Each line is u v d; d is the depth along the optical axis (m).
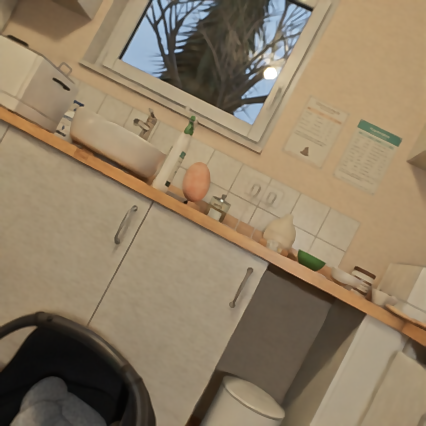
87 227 1.604
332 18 2.174
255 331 2.090
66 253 1.603
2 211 1.637
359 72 2.142
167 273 1.565
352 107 2.131
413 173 2.082
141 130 2.087
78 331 0.999
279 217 2.121
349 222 2.088
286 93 2.287
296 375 2.058
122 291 1.575
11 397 1.155
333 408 1.482
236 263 1.547
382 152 2.098
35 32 2.307
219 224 1.542
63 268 1.600
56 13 2.305
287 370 2.063
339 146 2.122
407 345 1.460
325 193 2.111
